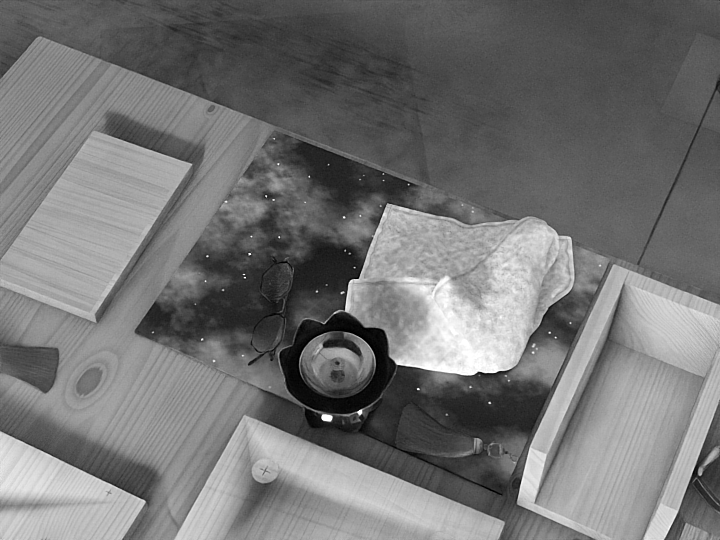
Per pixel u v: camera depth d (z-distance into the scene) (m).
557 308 1.463
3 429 1.377
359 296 1.458
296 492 1.307
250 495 1.305
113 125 1.625
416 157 2.700
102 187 1.545
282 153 1.594
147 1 2.967
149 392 1.404
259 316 1.456
